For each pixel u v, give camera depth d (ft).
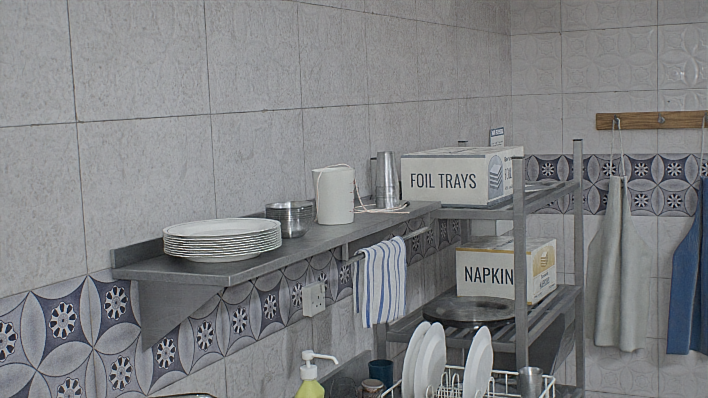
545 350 12.742
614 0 13.805
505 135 14.351
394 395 9.032
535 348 12.803
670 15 13.478
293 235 6.848
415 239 10.890
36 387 5.373
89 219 5.765
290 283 8.134
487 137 13.481
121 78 6.026
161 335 6.133
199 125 6.837
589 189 14.315
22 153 5.251
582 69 14.140
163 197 6.451
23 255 5.267
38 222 5.370
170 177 6.521
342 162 9.061
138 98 6.187
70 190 5.608
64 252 5.568
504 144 14.306
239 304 7.373
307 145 8.391
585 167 14.301
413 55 10.755
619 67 13.890
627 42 13.794
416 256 10.927
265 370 7.758
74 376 5.661
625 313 13.809
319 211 7.576
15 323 5.219
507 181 9.753
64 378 5.582
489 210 9.037
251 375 7.554
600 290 14.079
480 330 8.178
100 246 5.861
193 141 6.770
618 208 13.897
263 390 7.733
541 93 14.468
